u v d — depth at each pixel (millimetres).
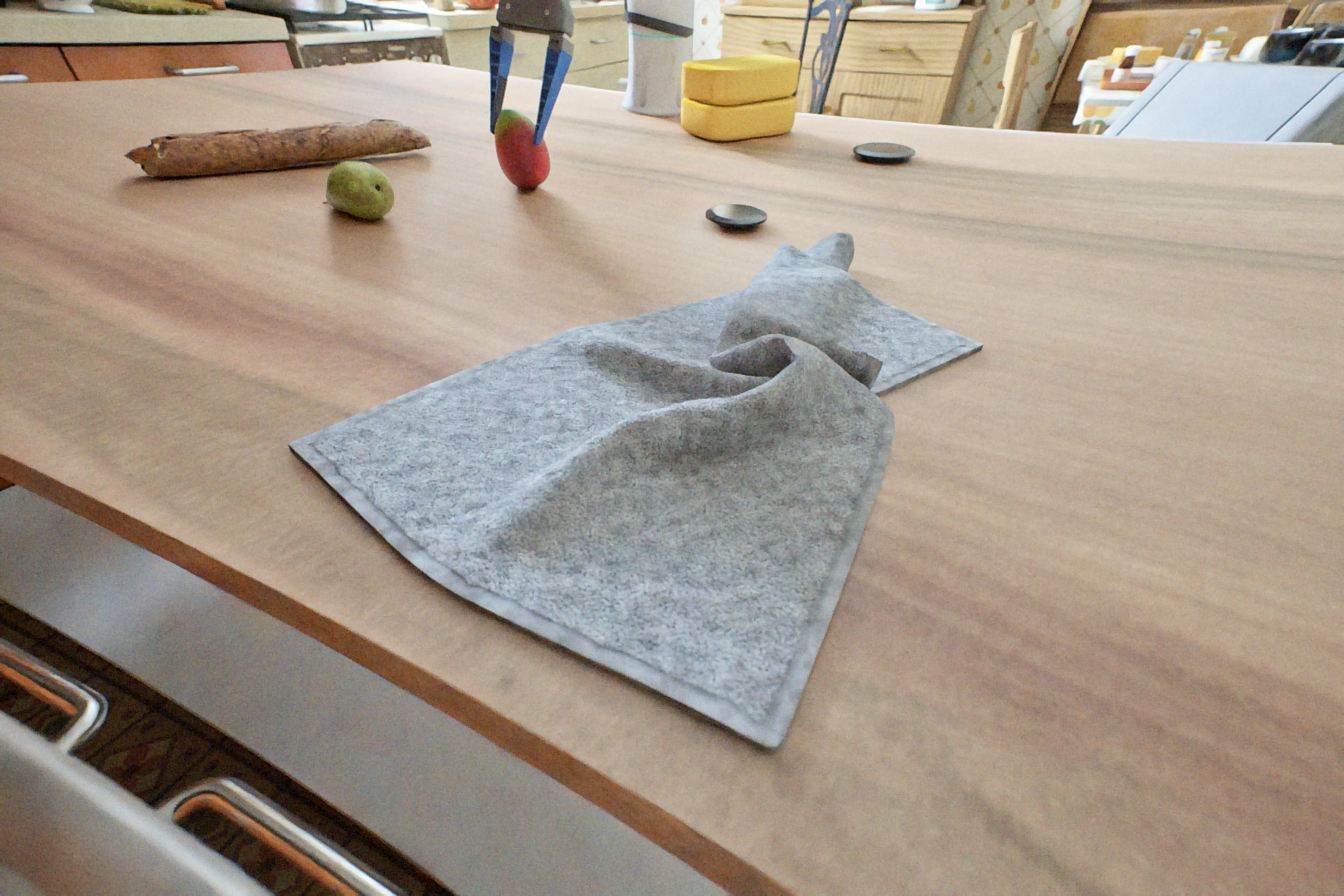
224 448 382
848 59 2628
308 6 1654
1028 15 2664
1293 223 735
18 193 708
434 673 266
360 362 467
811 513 343
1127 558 330
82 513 416
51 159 808
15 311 506
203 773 1033
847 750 244
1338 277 616
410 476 359
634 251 666
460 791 799
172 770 1038
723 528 331
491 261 632
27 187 724
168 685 913
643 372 444
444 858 744
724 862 224
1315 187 837
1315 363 492
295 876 925
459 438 389
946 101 2574
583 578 302
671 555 315
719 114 1043
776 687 259
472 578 301
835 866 215
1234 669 282
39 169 775
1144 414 435
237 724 868
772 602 293
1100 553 332
